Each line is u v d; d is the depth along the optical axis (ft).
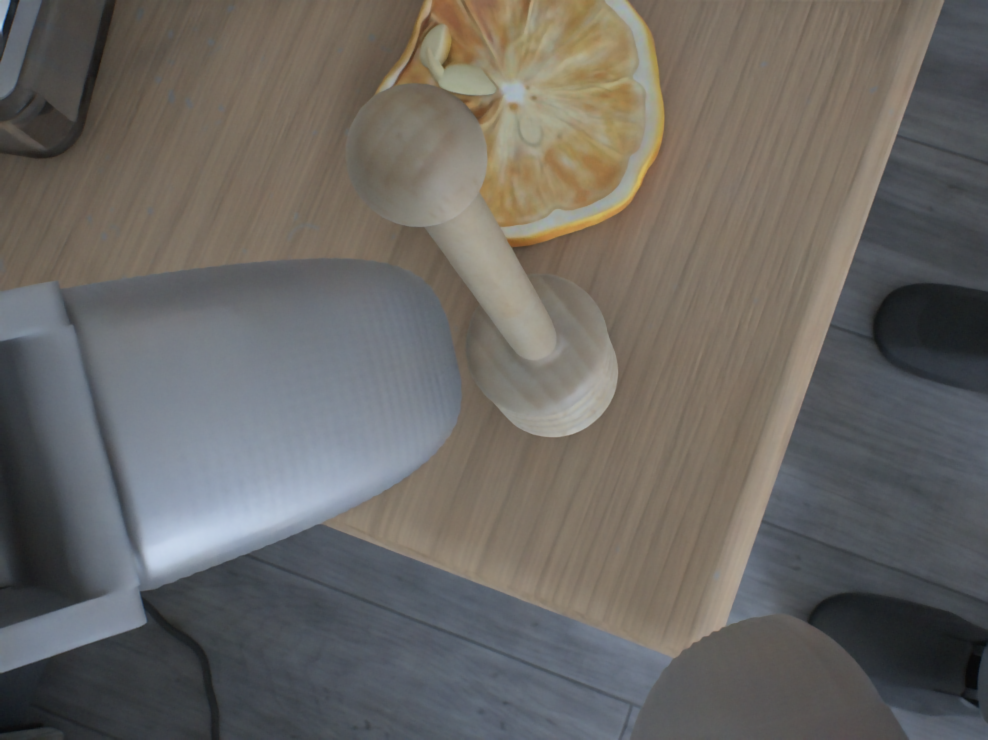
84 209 0.787
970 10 3.696
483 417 0.744
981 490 3.473
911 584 3.449
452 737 3.489
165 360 0.349
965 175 3.619
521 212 0.750
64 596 0.356
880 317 3.517
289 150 0.782
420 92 0.397
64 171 0.792
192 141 0.788
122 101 0.797
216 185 0.782
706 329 0.741
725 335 0.740
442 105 0.396
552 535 0.730
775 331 0.738
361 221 0.771
